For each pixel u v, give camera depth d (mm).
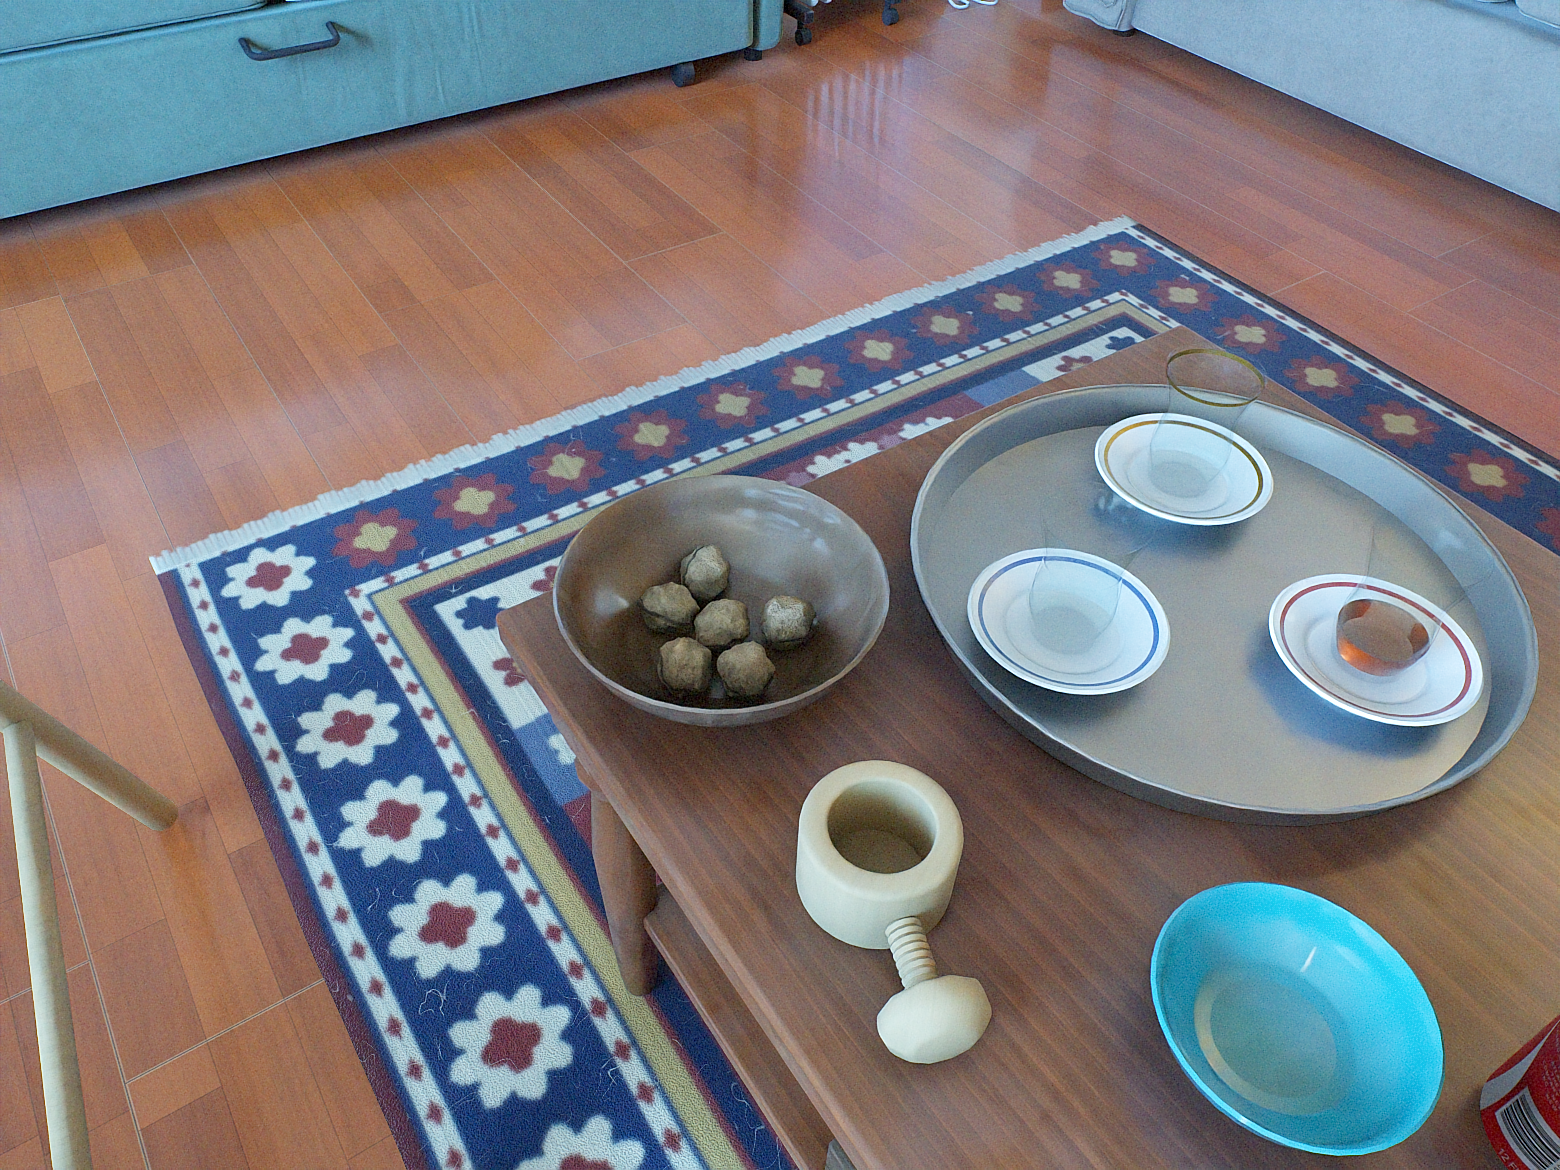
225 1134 912
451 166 2090
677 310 1770
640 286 1816
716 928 550
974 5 2737
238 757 1152
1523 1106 460
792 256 1893
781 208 2007
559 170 2089
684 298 1795
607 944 1026
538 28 2093
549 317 1748
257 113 1915
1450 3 1999
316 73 1928
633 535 690
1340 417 1605
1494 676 666
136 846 1092
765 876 570
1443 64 2034
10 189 1781
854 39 2567
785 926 551
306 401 1586
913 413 1588
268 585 1323
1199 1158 482
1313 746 630
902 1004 480
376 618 1295
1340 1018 518
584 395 1611
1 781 1139
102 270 1812
